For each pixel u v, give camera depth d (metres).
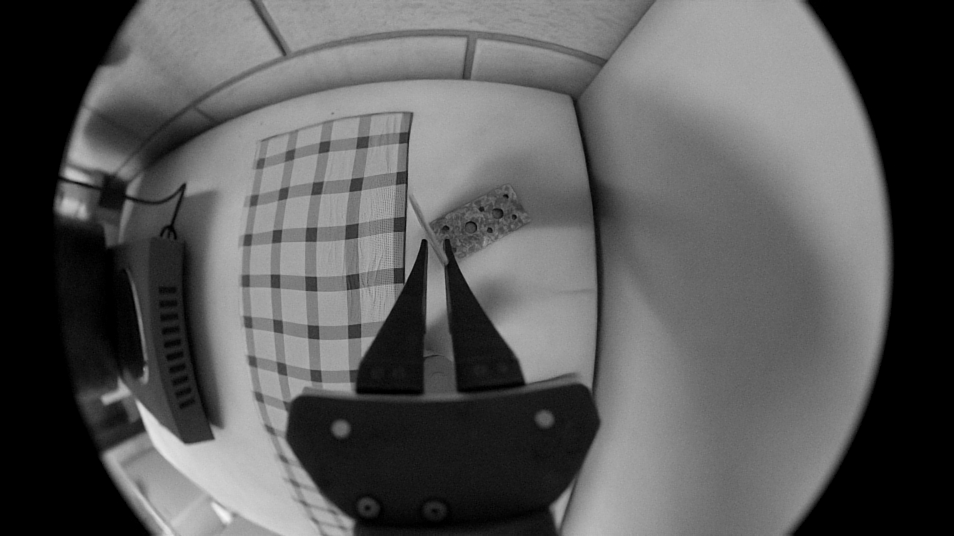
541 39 0.171
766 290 0.063
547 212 0.220
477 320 0.108
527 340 0.209
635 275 0.191
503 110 0.224
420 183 0.208
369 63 0.195
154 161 0.158
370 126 0.203
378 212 0.200
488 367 0.086
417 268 0.143
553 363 0.210
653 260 0.168
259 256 0.182
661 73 0.118
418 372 0.083
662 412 0.132
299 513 0.152
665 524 0.068
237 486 0.136
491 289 0.209
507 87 0.228
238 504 0.125
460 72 0.227
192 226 0.169
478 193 0.214
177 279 0.138
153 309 0.094
